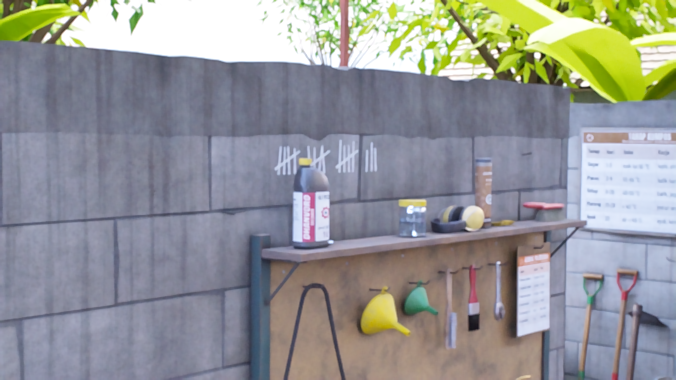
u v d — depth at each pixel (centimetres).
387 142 337.6
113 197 258.7
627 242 633.9
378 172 334.8
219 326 286.6
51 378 247.5
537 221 389.4
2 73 234.8
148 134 266.0
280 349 299.7
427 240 322.8
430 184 355.8
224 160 285.5
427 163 354.0
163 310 271.8
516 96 393.6
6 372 238.5
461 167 369.0
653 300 624.0
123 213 261.1
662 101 616.3
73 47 248.5
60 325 248.7
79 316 252.6
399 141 342.2
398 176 342.5
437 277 355.0
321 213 292.9
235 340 291.1
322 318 312.5
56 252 247.2
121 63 258.8
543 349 408.0
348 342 321.8
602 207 641.6
